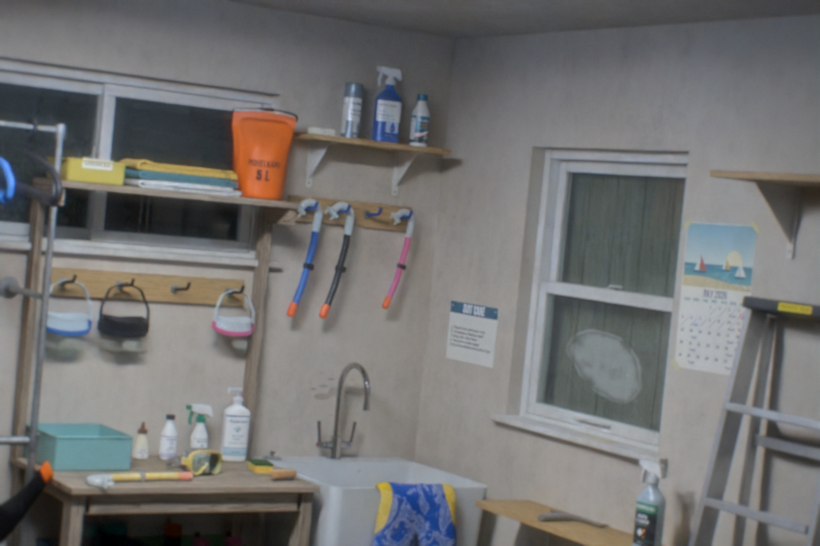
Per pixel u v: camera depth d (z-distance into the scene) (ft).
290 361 19.560
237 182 18.216
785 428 15.359
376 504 18.009
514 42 19.349
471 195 19.893
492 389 19.283
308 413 19.743
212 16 18.687
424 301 20.477
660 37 17.182
